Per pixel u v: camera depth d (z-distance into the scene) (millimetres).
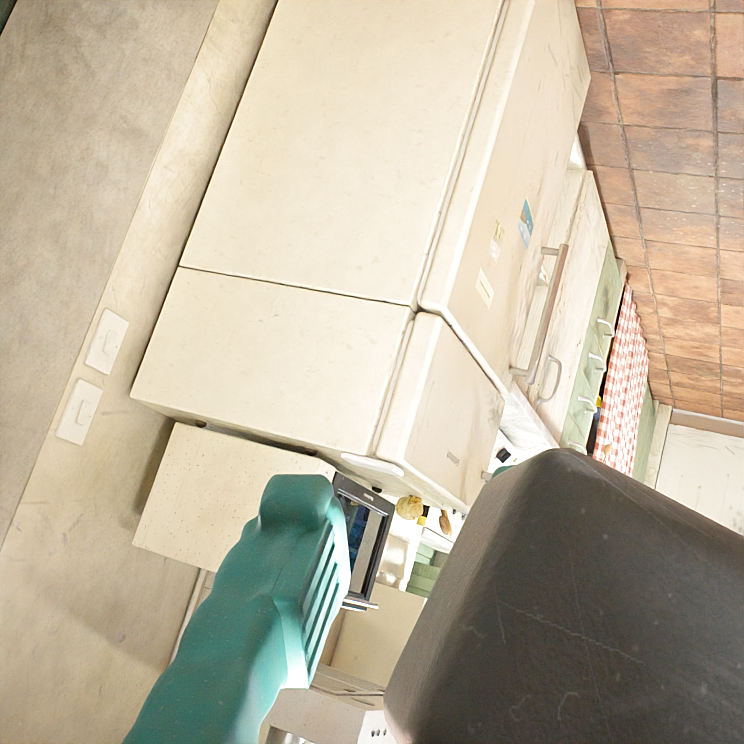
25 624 1691
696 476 4930
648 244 3266
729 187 2737
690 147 2594
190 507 1728
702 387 4643
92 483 1794
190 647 171
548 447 2621
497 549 62
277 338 1731
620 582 60
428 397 1639
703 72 2260
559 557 60
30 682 1728
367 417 1611
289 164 1869
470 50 1819
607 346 3402
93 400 1748
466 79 1797
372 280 1707
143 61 1919
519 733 57
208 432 1773
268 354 1725
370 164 1802
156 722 152
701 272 3356
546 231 2183
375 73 1878
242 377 1726
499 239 1861
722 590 60
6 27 2108
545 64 1955
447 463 1795
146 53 1924
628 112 2522
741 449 4903
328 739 2081
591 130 2664
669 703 58
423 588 3564
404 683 68
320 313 1719
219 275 1829
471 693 58
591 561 60
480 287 1800
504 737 57
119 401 1828
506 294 1970
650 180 2835
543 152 2050
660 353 4346
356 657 2978
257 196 1867
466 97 1782
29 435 1673
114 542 1885
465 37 1834
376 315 1678
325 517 206
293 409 1666
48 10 2084
